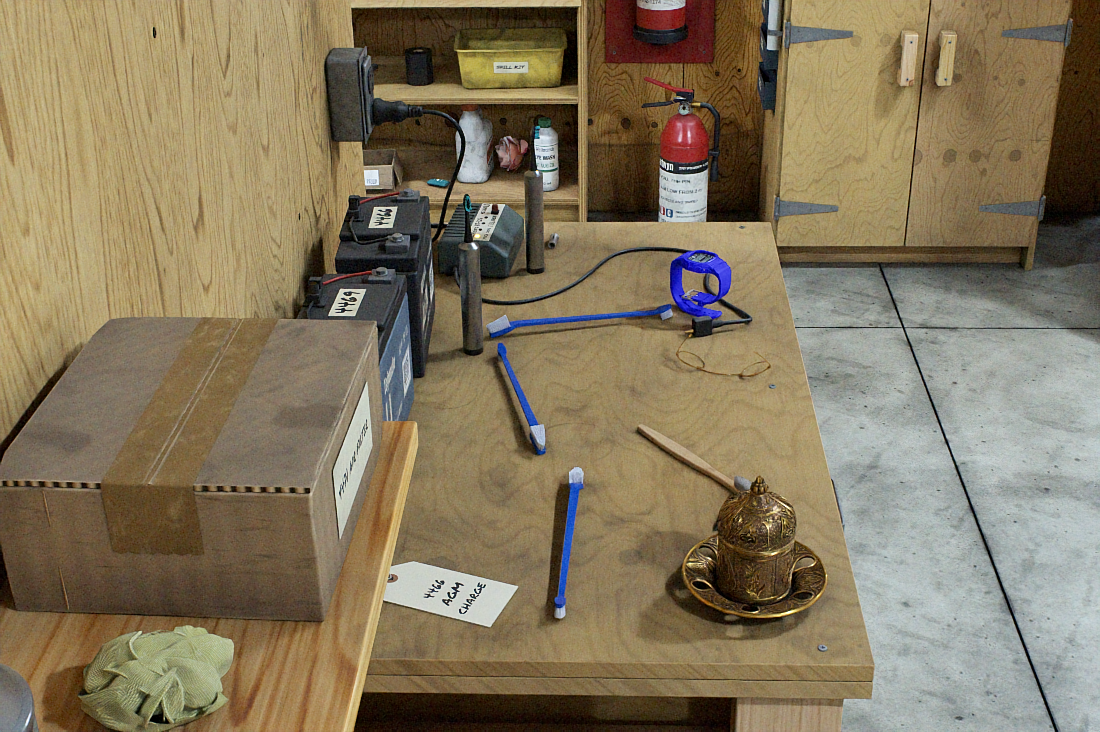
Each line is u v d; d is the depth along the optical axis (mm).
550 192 3994
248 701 727
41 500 757
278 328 898
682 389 1590
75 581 780
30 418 807
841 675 1193
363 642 766
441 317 1753
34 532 766
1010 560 2824
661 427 1520
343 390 829
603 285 1825
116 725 691
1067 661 2562
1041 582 2761
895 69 3712
